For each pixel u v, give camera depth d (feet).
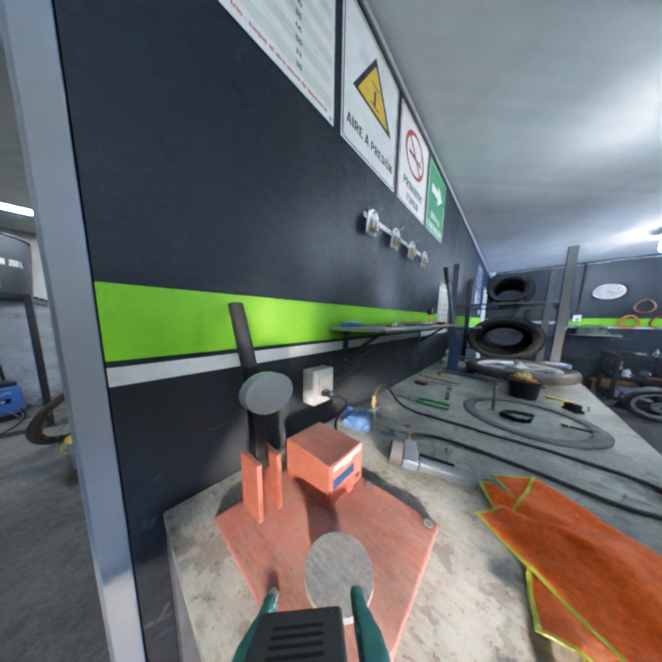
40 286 6.771
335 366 1.981
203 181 1.028
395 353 3.018
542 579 0.757
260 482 0.924
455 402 2.441
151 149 0.877
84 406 0.807
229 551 0.859
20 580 2.364
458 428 1.852
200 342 1.090
